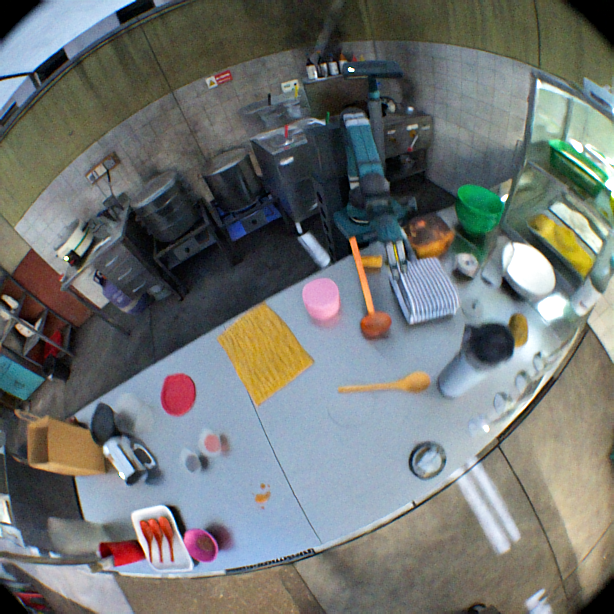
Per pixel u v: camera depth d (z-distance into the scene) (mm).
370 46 1478
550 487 736
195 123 1600
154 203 1458
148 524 462
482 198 697
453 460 443
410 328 636
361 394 579
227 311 1910
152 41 846
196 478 539
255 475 525
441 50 1011
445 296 585
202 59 1177
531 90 291
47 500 841
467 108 1272
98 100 997
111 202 1498
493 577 550
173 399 673
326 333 684
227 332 751
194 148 1770
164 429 629
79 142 1153
